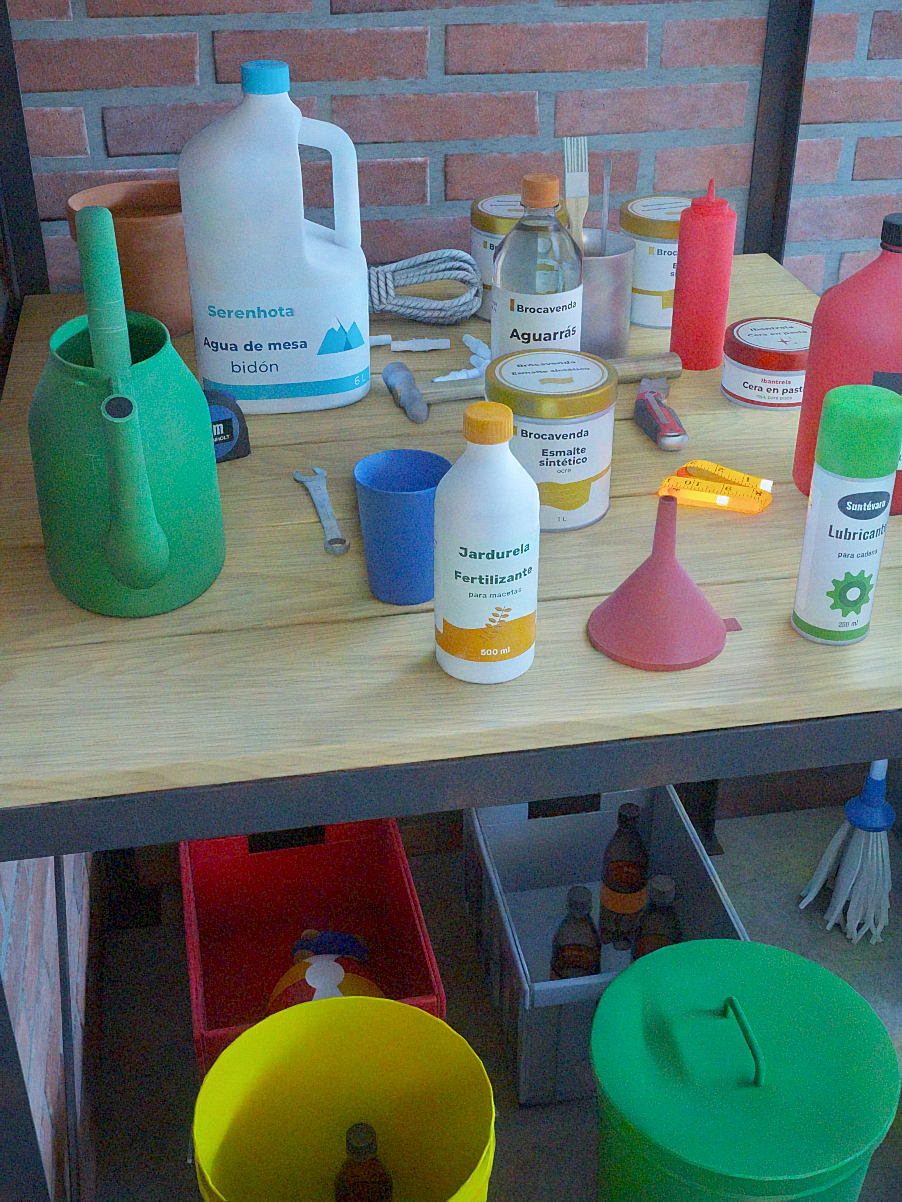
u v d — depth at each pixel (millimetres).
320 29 1615
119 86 1606
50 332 1582
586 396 1127
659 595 1005
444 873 2232
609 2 1656
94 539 1032
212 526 1090
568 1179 1758
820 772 2329
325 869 2085
